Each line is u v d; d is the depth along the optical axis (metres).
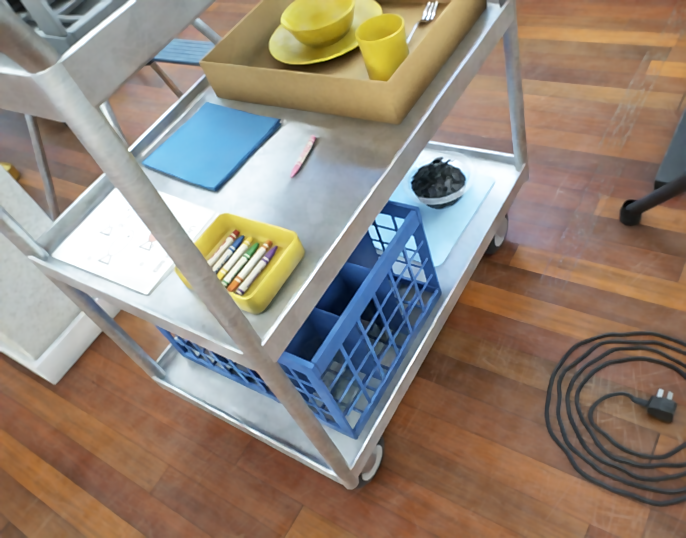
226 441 1.183
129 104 2.164
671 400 0.963
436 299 1.057
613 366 1.061
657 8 1.665
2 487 1.262
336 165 0.829
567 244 1.252
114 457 1.232
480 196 1.190
